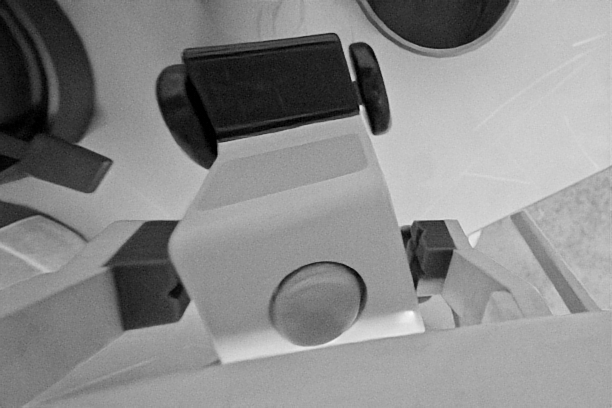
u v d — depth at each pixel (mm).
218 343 74
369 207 78
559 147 282
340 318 74
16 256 223
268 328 76
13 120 205
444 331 59
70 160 199
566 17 251
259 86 105
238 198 78
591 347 62
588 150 287
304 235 74
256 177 86
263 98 106
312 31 230
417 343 55
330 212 75
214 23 222
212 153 108
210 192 81
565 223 1370
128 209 251
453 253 92
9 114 202
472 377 51
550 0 245
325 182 80
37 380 63
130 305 72
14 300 58
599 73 267
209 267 69
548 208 1337
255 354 77
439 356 53
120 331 73
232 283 72
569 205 1346
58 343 64
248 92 104
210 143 107
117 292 69
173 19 219
